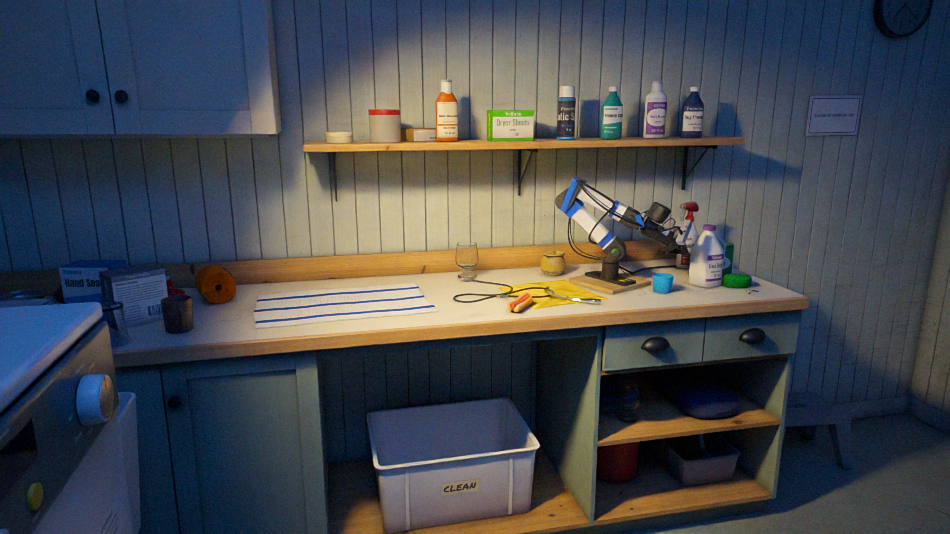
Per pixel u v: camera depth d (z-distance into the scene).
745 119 2.742
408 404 2.690
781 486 2.697
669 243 2.287
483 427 2.637
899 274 3.131
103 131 1.901
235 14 1.916
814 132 2.826
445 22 2.364
